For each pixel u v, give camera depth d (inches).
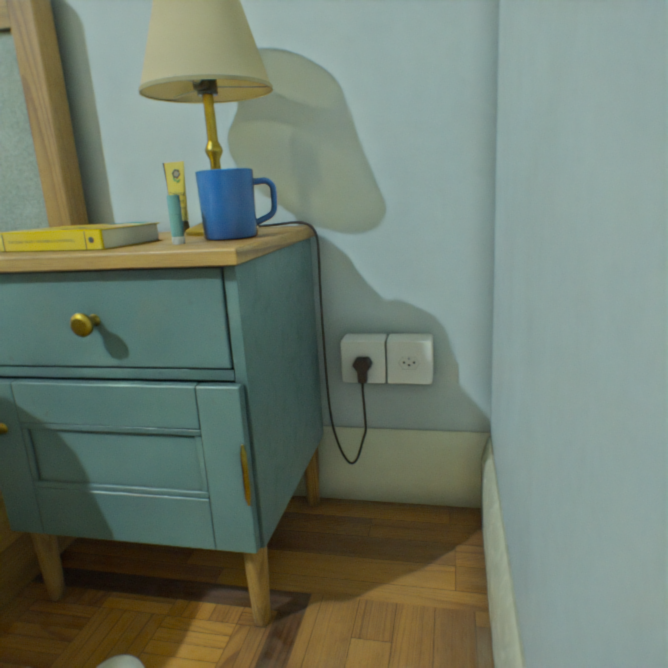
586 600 11.81
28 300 29.05
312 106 38.17
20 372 30.59
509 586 25.91
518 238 23.98
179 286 26.94
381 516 42.58
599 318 10.75
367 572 36.45
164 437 29.12
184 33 30.26
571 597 13.31
